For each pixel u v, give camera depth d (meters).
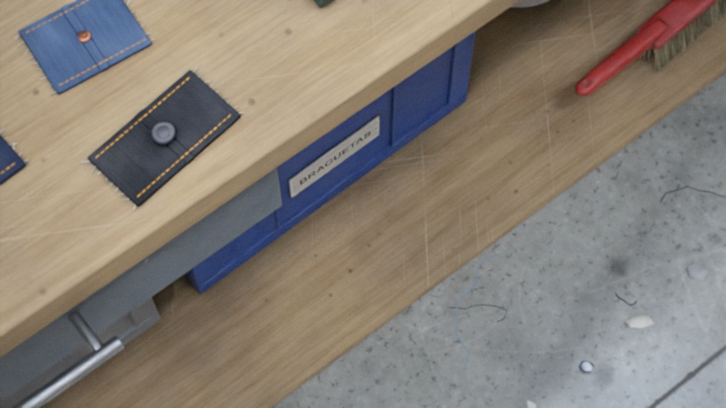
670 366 1.804
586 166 1.695
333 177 1.629
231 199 1.022
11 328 0.877
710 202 1.896
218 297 1.627
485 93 1.734
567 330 1.823
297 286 1.632
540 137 1.711
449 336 1.819
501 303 1.837
